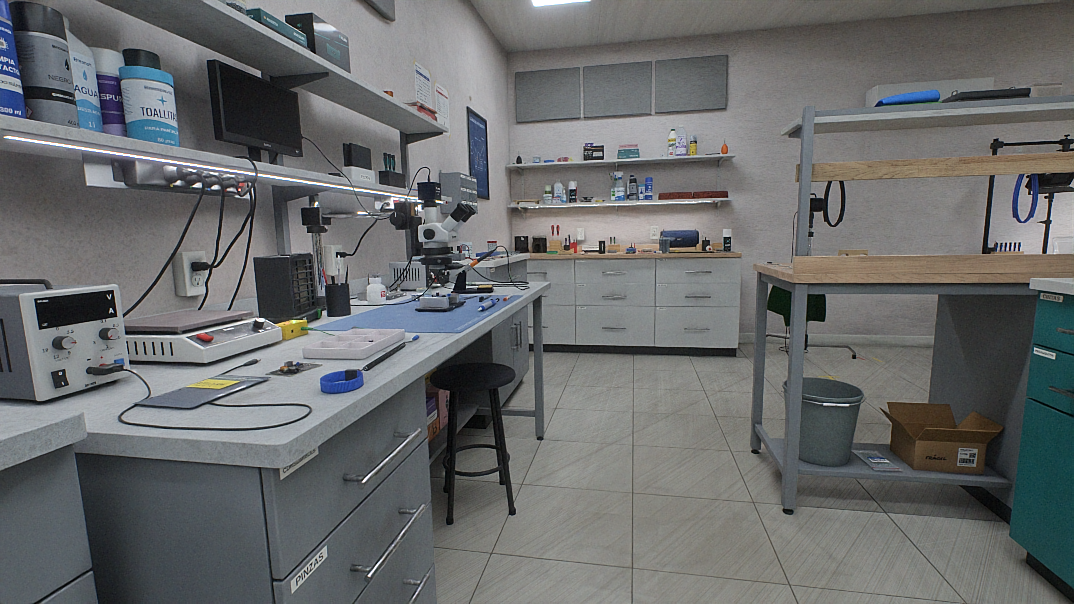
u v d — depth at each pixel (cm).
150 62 105.3
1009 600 137.2
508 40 429.7
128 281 116.3
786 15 390.8
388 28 238.0
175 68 127.9
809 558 156.4
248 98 127.5
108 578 66.6
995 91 157.4
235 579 62.5
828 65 411.0
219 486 60.9
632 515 182.4
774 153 428.0
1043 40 381.5
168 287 126.3
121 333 83.3
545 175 467.6
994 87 391.6
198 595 64.0
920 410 194.1
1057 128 387.6
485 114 393.5
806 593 141.4
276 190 156.1
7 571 50.2
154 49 122.2
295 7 172.8
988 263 156.6
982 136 397.7
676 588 144.5
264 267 128.0
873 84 406.9
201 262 128.4
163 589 65.0
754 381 225.2
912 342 427.2
